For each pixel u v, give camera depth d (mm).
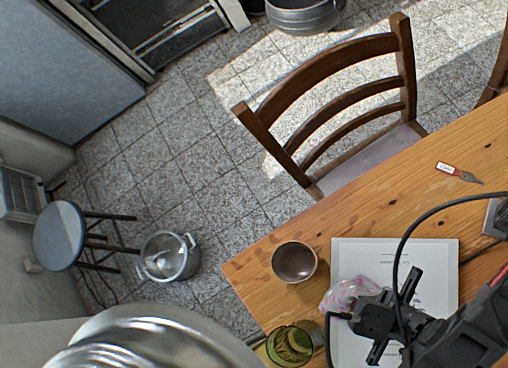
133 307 229
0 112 1052
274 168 1578
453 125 780
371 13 1669
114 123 1621
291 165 916
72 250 1090
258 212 1557
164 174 1583
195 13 1403
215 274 1528
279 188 1567
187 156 1591
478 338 353
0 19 720
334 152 1583
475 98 1608
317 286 744
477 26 1657
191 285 1524
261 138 755
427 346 396
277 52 1648
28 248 1321
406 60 806
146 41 1377
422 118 1598
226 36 1667
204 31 1538
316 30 1485
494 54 1636
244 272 748
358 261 730
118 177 1586
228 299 1516
